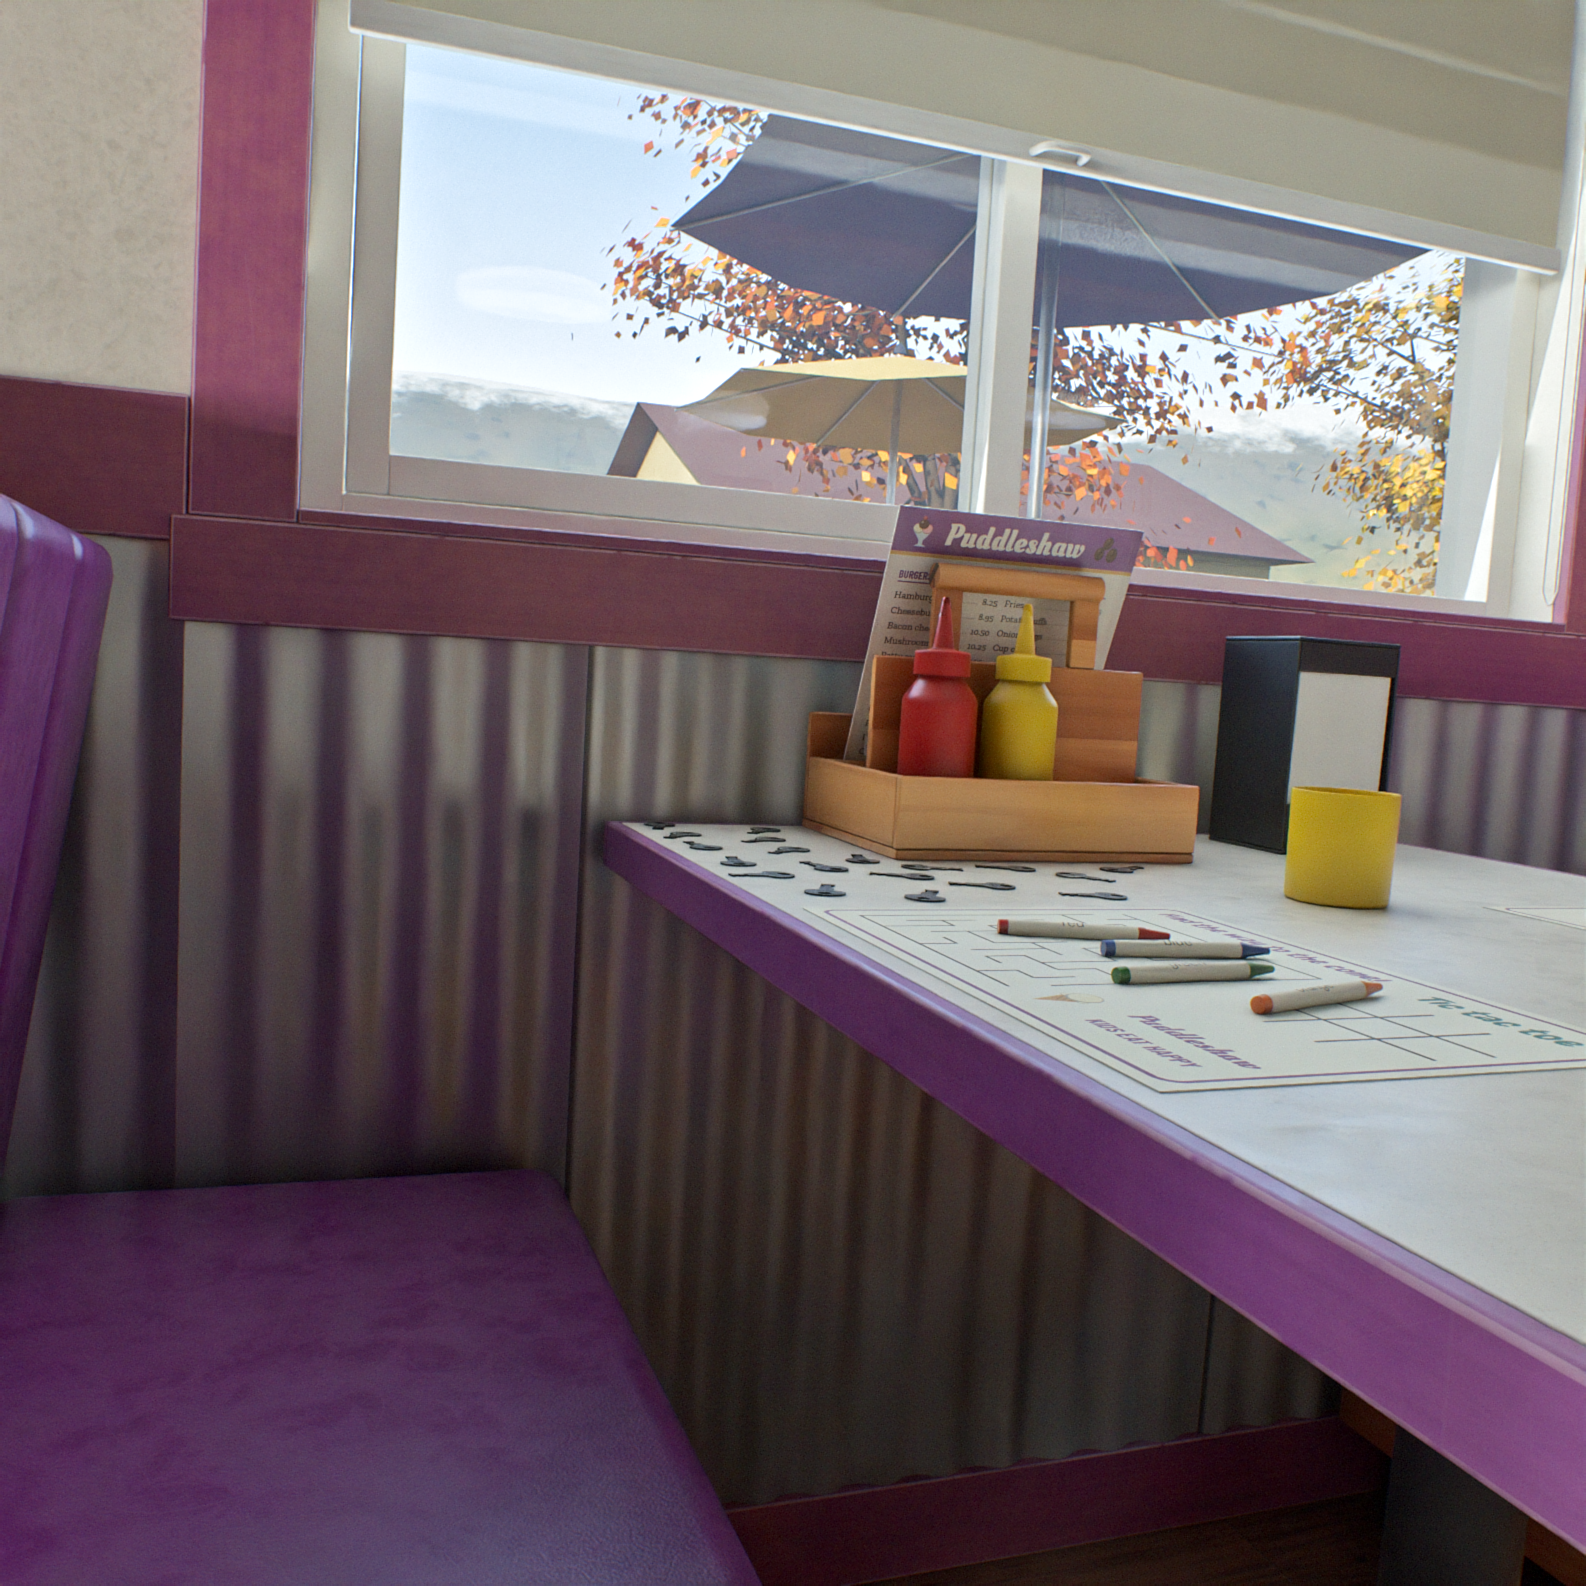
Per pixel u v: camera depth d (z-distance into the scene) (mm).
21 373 1026
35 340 1027
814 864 974
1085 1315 1423
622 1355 863
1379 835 916
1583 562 1520
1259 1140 425
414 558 1113
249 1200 1064
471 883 1175
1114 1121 449
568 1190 1220
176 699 1075
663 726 1204
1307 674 1218
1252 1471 1507
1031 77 1284
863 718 1179
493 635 1140
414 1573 642
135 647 1070
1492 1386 306
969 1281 1366
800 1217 1307
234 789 1104
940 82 1256
